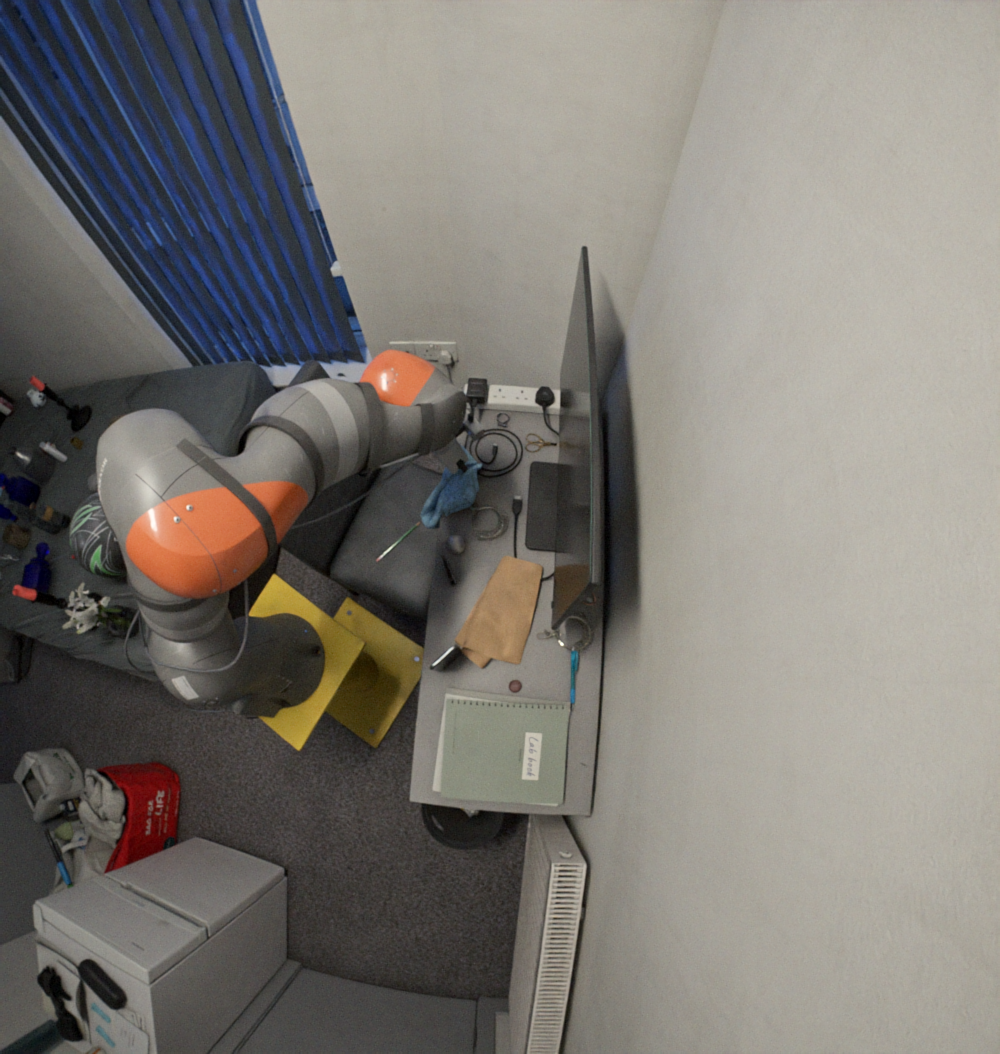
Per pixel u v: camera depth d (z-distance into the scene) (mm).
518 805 786
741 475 391
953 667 136
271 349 1411
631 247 672
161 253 911
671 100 390
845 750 204
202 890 944
